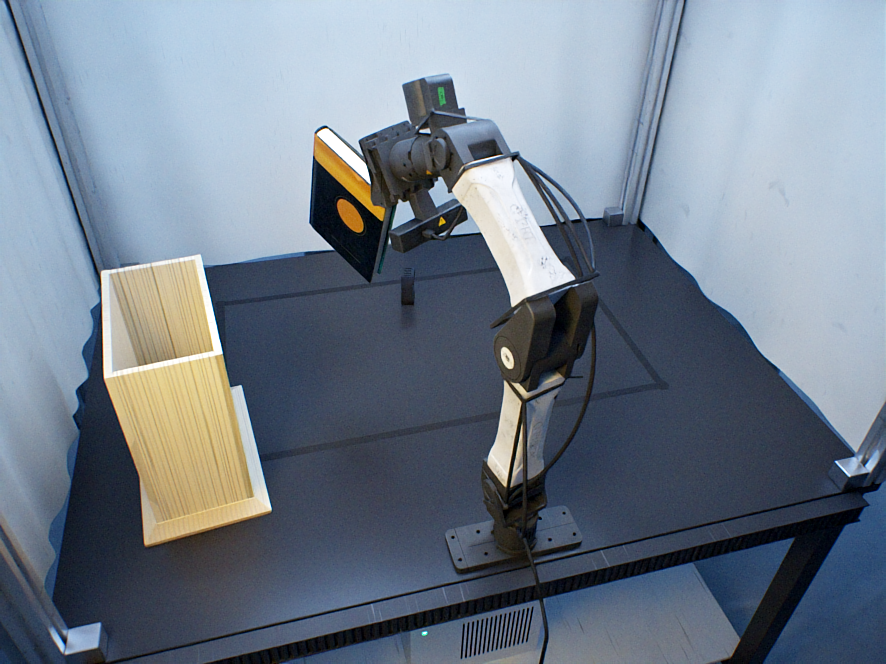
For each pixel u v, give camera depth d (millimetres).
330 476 1176
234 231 1621
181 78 1397
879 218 1141
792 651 1882
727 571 2066
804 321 1334
